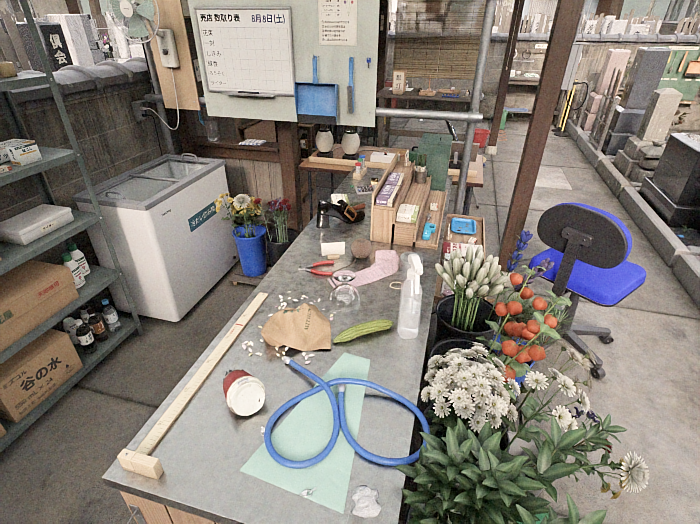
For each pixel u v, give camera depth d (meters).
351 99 2.221
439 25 5.035
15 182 2.009
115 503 1.601
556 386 2.108
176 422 0.938
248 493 0.800
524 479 0.679
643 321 2.557
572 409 1.986
